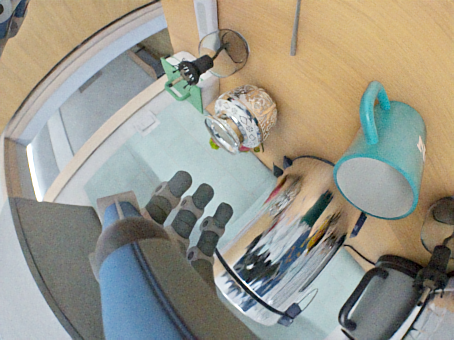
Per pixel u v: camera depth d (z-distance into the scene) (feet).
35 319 0.290
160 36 6.937
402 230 0.608
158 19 3.209
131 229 0.184
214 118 0.758
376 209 0.394
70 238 0.898
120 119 1.763
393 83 0.318
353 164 0.484
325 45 0.420
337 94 0.535
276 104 0.883
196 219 0.605
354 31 0.305
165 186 0.523
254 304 0.589
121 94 8.558
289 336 1.181
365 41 0.302
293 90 0.708
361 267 1.420
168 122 1.781
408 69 0.247
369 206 0.418
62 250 0.742
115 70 9.182
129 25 2.774
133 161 1.646
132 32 3.017
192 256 0.531
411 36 0.178
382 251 0.884
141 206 1.527
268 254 0.690
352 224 0.742
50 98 2.429
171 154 1.682
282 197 0.859
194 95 1.133
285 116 0.900
